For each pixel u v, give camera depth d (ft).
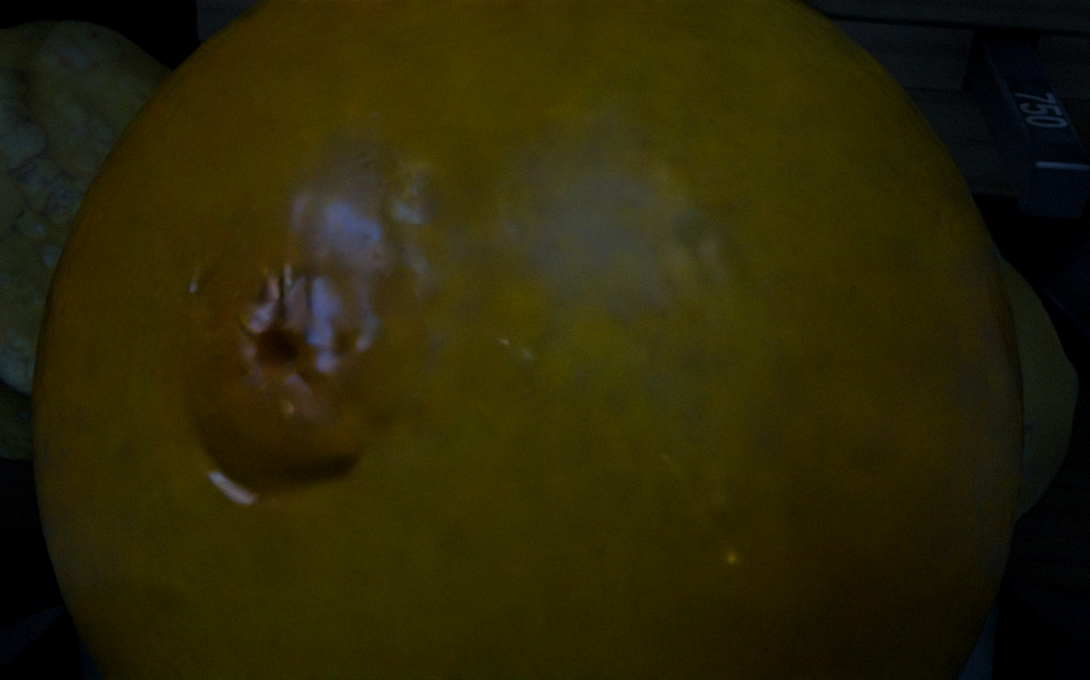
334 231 0.413
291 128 0.431
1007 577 1.264
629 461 0.401
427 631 0.408
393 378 0.402
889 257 0.436
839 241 0.427
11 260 0.916
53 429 0.466
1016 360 0.491
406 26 0.446
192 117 0.456
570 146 0.416
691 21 0.450
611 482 0.401
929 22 0.907
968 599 0.466
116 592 0.450
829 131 0.443
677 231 0.411
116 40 0.975
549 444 0.399
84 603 0.469
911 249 0.443
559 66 0.431
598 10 0.448
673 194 0.415
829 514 0.418
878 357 0.426
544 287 0.404
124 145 0.481
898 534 0.432
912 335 0.435
